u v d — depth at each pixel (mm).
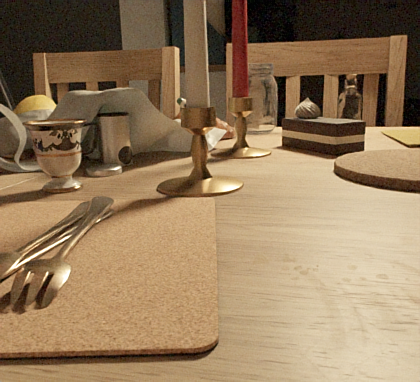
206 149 437
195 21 404
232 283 236
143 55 1180
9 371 169
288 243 291
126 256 268
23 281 216
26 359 176
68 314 203
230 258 269
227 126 787
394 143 691
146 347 176
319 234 305
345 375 161
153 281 234
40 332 189
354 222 328
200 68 414
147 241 292
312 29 5497
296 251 277
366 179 439
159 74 1177
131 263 258
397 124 1039
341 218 338
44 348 178
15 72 1718
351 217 340
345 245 284
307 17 5478
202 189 418
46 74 1250
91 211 338
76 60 1233
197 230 311
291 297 220
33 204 390
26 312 206
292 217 344
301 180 465
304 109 664
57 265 231
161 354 176
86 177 510
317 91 5656
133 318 198
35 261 233
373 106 1070
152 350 175
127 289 226
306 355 174
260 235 307
